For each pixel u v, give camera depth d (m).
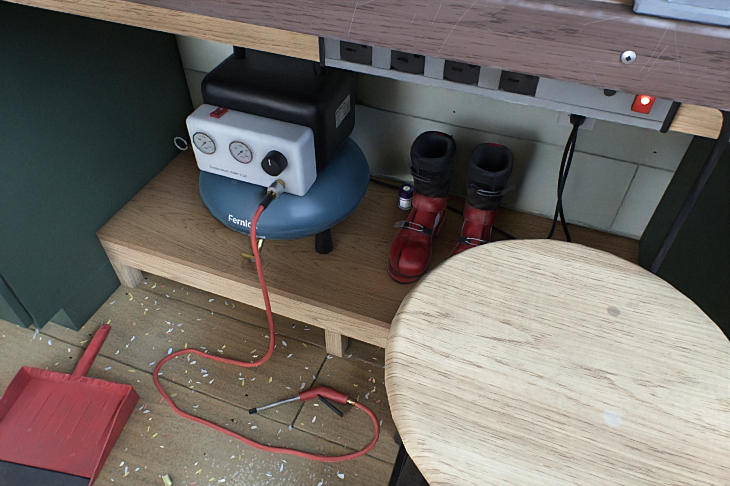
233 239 1.182
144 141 1.264
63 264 1.127
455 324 0.495
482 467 0.401
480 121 1.143
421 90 1.143
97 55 1.070
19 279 1.032
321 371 1.157
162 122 1.307
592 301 0.517
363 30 0.356
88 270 1.200
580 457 0.410
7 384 1.126
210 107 0.976
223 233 1.195
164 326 1.233
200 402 1.103
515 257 0.553
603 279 0.535
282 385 1.131
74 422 1.064
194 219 1.225
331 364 1.169
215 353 1.184
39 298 1.090
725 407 0.439
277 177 0.966
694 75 0.304
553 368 0.465
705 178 0.441
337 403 1.105
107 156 1.165
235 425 1.069
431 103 1.155
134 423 1.069
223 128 0.936
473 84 0.439
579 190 1.171
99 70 1.084
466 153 1.210
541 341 0.484
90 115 1.092
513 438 0.420
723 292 0.688
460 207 1.267
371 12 0.346
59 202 1.075
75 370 1.091
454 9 0.326
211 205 1.054
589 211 1.199
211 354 1.182
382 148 1.285
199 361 1.169
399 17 0.342
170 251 1.154
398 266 1.080
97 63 1.075
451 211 1.257
